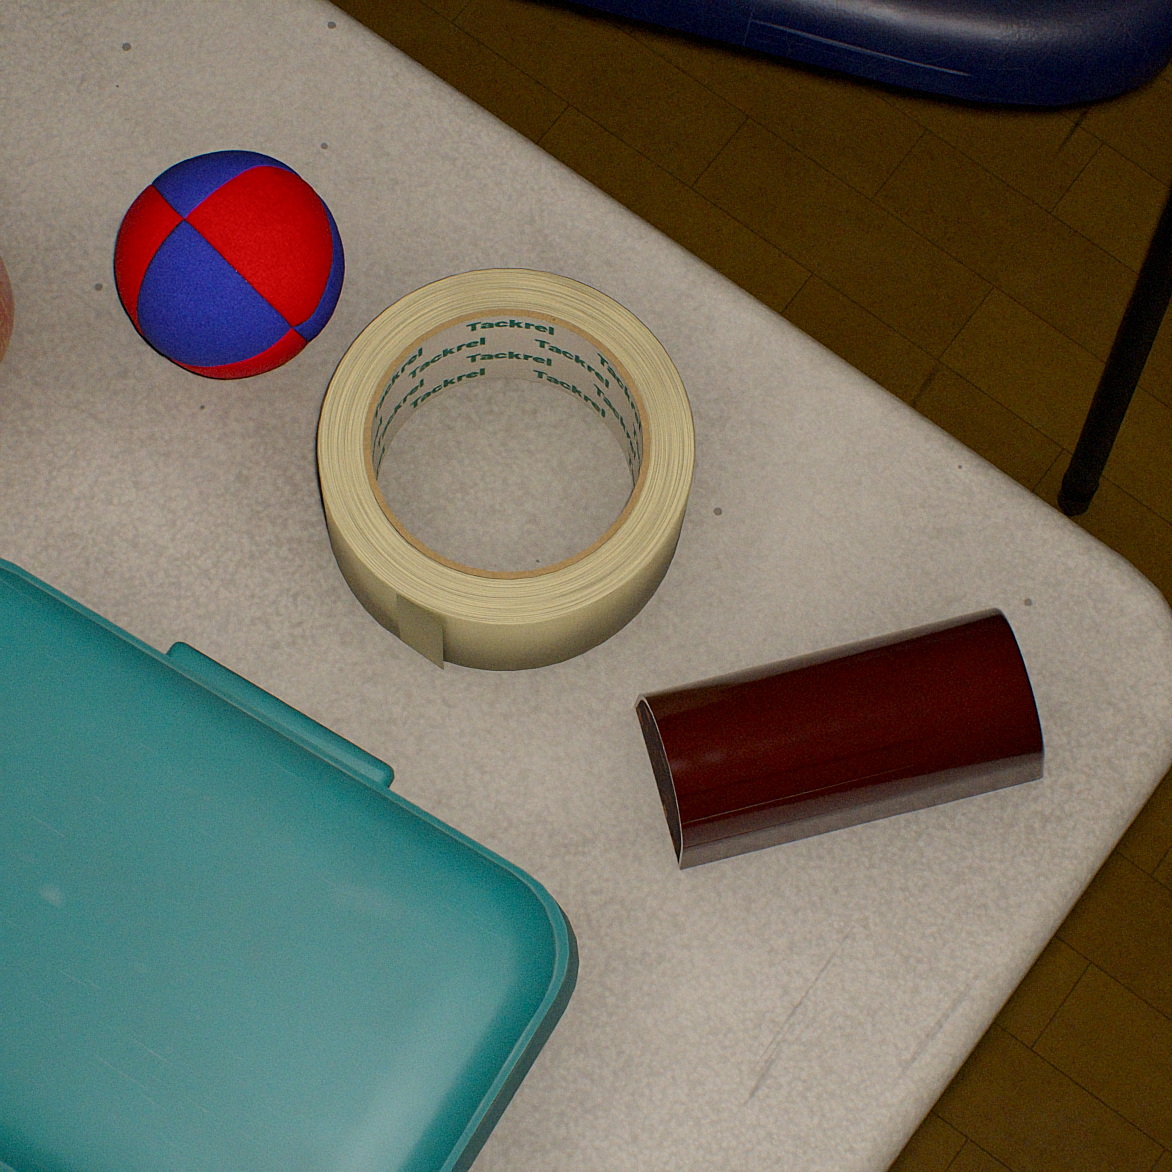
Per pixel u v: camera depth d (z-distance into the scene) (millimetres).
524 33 1690
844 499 822
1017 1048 1515
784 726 759
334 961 700
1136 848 1552
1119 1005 1525
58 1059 690
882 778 767
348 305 834
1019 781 795
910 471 825
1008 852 791
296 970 699
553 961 707
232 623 803
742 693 765
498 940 704
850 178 1669
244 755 716
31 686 719
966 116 1684
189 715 718
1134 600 816
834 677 766
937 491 823
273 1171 684
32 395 822
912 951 782
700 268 843
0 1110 686
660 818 791
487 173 849
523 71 1682
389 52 861
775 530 818
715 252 1651
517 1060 701
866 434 828
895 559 817
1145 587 818
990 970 781
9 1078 689
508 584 759
